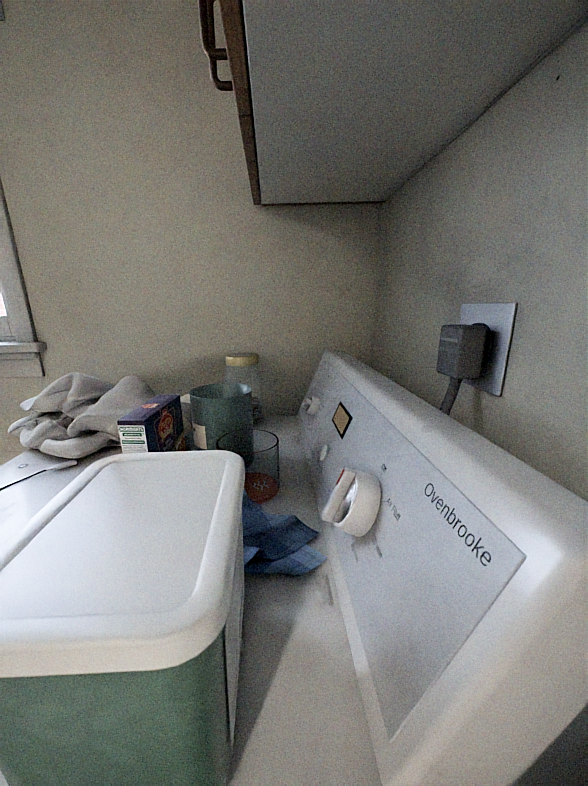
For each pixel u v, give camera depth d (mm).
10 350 904
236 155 819
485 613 168
